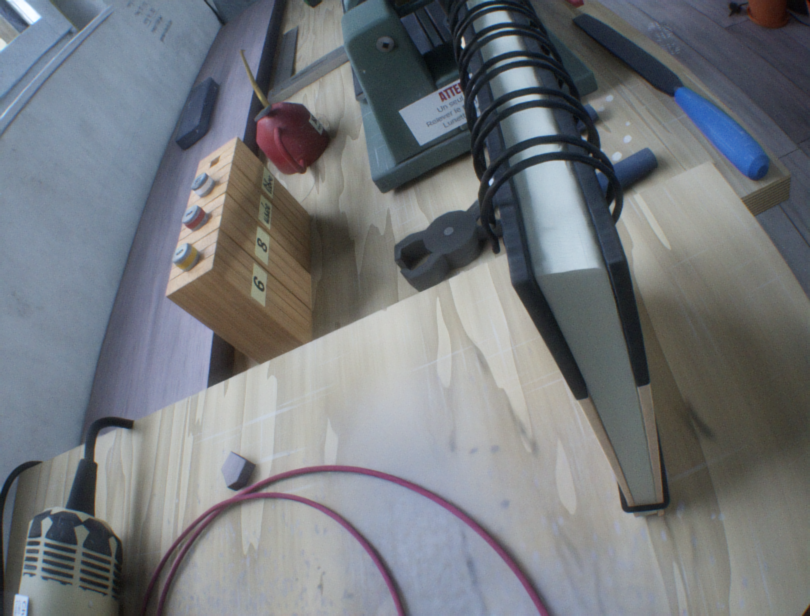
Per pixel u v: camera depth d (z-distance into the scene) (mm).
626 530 154
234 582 222
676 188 215
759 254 175
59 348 535
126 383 479
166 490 281
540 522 172
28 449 442
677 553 139
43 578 206
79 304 589
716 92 1270
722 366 164
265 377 289
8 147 542
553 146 63
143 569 255
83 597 211
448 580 176
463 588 172
